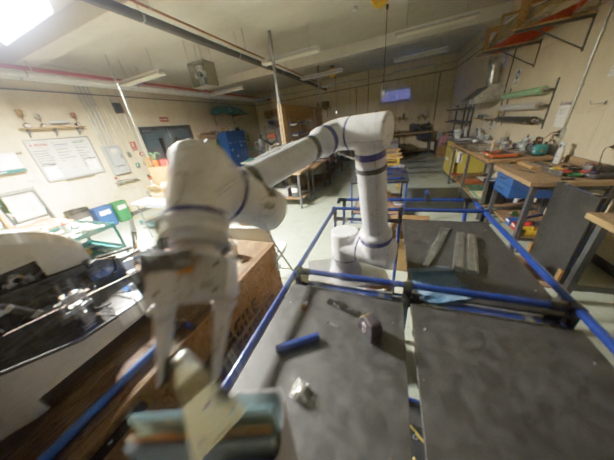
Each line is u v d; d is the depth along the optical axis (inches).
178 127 274.69
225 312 11.84
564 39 109.76
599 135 88.00
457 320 31.34
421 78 316.49
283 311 36.81
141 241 162.11
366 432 21.35
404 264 94.27
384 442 20.54
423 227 57.56
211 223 12.26
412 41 194.30
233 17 133.88
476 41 230.53
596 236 61.19
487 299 31.16
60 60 161.60
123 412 29.36
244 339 55.13
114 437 27.86
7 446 26.84
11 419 24.07
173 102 262.54
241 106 381.42
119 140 212.61
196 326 40.61
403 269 95.56
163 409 34.97
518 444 19.38
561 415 20.78
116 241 168.00
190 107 285.11
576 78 100.95
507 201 127.12
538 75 127.71
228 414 10.10
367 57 260.49
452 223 57.66
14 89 150.38
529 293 34.14
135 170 227.78
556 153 101.42
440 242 49.25
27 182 159.90
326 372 26.95
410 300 37.08
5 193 150.36
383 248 40.34
